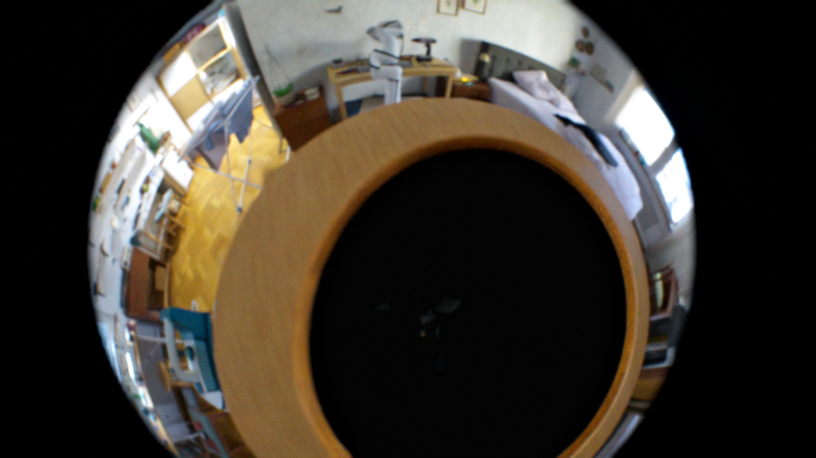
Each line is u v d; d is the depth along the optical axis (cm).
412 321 28.0
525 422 8.9
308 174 6.6
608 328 7.4
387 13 72.4
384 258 25.1
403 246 25.3
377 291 32.6
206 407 69.9
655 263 87.2
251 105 105.2
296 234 5.7
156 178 97.4
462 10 68.8
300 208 6.0
